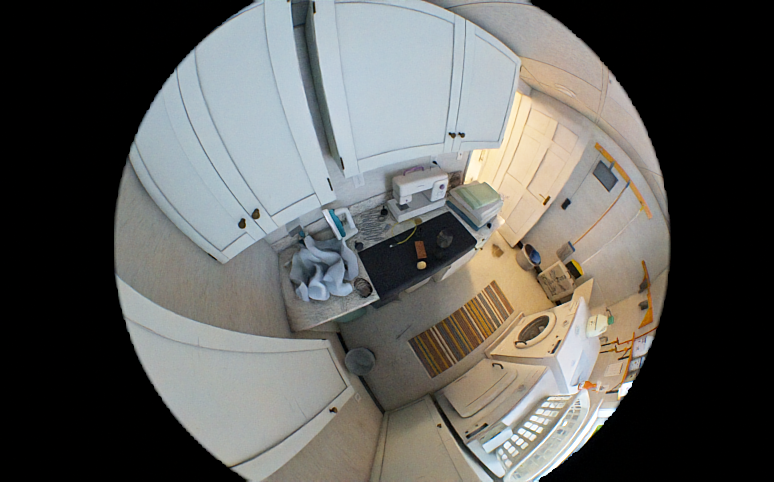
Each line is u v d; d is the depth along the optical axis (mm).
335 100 285
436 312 1549
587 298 589
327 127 435
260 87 118
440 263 884
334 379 548
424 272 859
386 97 341
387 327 1486
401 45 181
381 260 911
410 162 985
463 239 969
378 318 1543
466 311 1515
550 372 331
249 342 243
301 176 372
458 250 925
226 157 180
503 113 520
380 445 371
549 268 1365
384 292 804
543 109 566
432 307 1583
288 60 98
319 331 1034
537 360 531
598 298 547
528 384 376
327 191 455
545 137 755
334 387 491
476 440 213
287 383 274
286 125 236
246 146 206
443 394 897
